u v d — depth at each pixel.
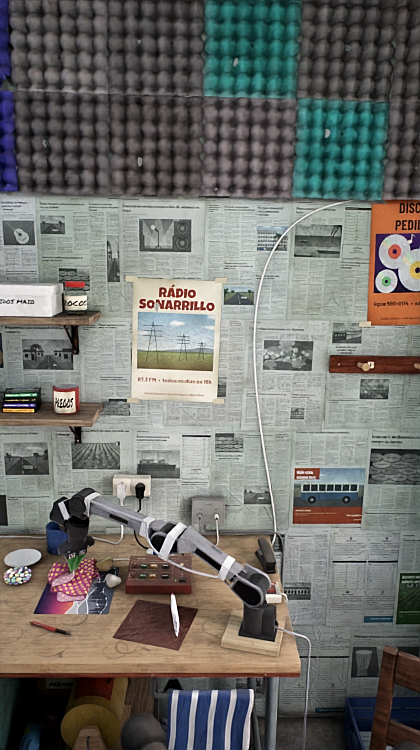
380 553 2.235
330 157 1.905
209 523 2.147
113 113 1.851
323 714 2.366
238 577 1.573
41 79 1.833
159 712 2.358
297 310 2.030
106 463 2.131
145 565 1.879
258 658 1.537
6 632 1.622
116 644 1.581
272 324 2.041
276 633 1.607
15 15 1.777
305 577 2.248
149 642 1.590
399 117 1.867
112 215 1.951
